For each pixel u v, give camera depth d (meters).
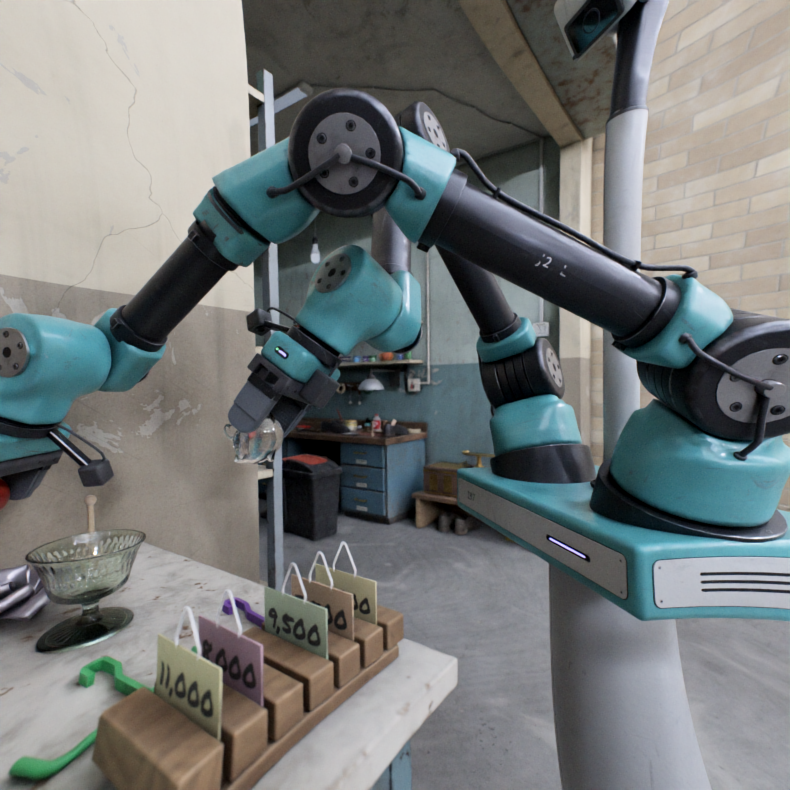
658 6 0.740
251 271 0.965
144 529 0.794
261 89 1.227
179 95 0.848
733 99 2.720
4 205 0.658
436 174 0.455
